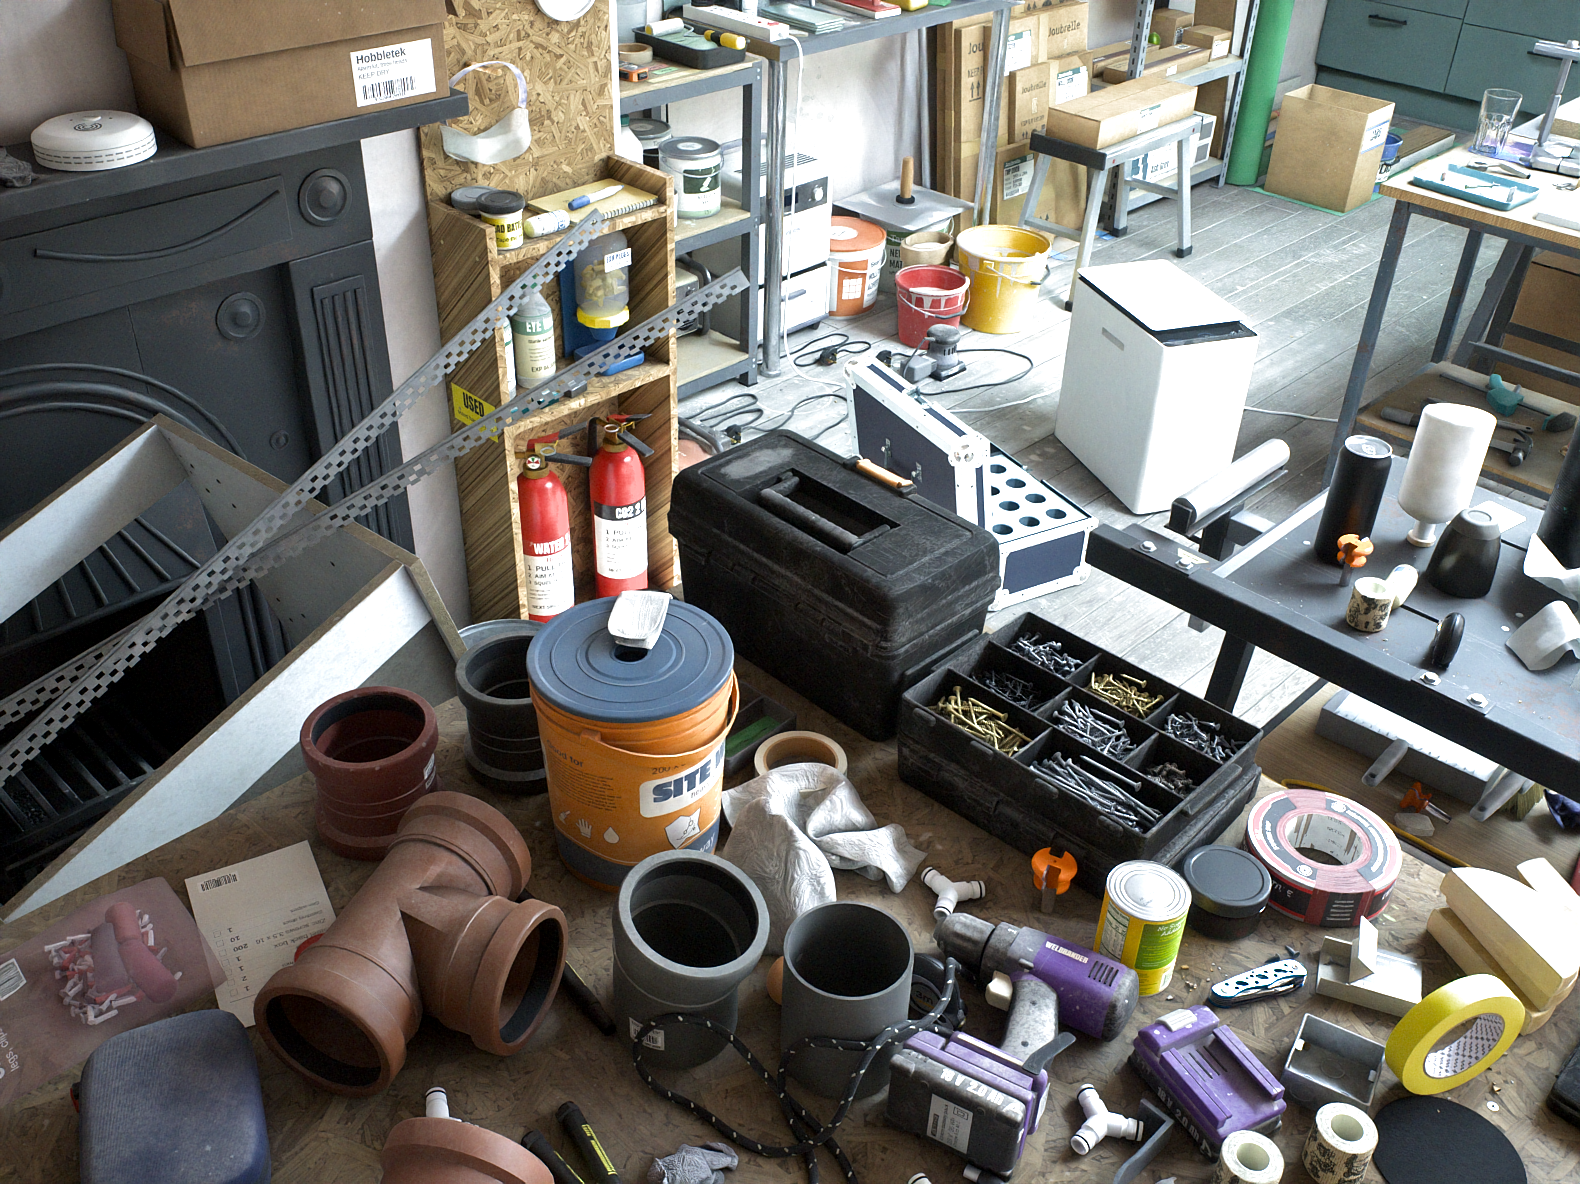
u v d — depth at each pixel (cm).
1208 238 517.2
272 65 199.7
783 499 170.0
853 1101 127.2
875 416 323.1
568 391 266.3
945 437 298.9
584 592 309.3
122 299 210.3
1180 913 132.9
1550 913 136.9
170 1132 115.6
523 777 156.9
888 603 154.6
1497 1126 127.0
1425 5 616.7
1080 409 374.6
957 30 454.1
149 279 211.9
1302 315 463.2
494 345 248.0
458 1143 107.8
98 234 203.5
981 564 163.2
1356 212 544.5
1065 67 484.9
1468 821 207.2
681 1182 116.6
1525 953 133.4
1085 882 147.8
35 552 196.8
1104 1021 130.6
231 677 254.3
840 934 130.9
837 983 134.5
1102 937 137.1
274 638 258.8
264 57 198.4
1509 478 328.4
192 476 210.3
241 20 193.2
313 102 206.0
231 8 191.9
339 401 242.4
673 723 133.9
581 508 301.5
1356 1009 137.1
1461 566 190.1
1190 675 306.4
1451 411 192.9
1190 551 199.7
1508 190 314.7
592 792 138.7
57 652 264.5
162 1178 112.3
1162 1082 127.1
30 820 259.8
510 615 281.5
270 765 171.9
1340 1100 125.5
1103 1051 132.4
